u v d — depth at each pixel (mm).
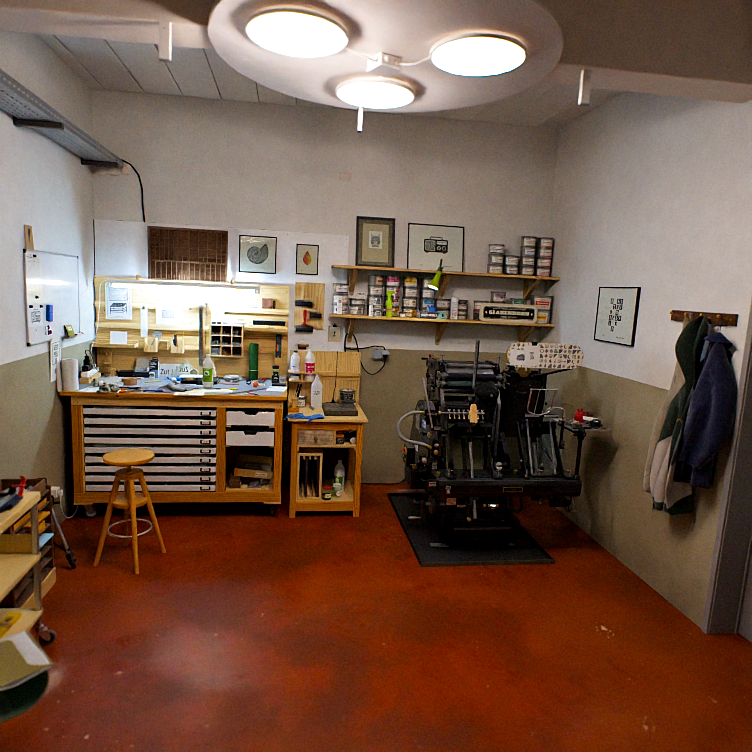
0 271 3171
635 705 2570
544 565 3888
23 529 3031
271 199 4839
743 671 2846
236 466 4651
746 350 2938
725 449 3075
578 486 3873
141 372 4747
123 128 4583
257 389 4471
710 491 3175
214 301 4861
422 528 4388
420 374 5277
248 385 4635
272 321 4928
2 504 2371
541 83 4029
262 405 4263
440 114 4840
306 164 4837
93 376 4460
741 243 3003
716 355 3031
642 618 3289
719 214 3164
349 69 2730
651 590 3617
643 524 3761
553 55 2450
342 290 4887
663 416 3473
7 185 3218
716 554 3102
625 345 3984
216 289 4697
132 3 2310
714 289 3188
